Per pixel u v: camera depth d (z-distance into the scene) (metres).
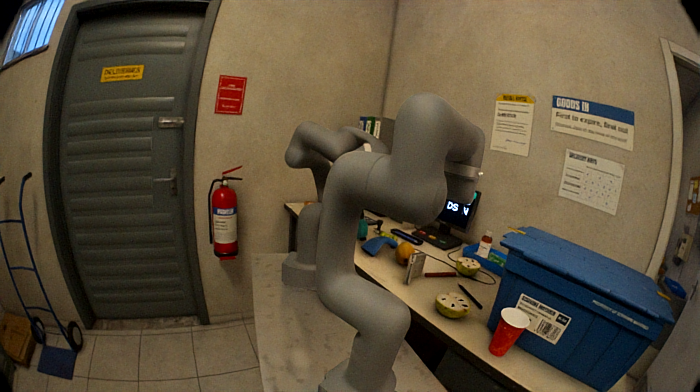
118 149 0.911
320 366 0.487
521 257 0.467
